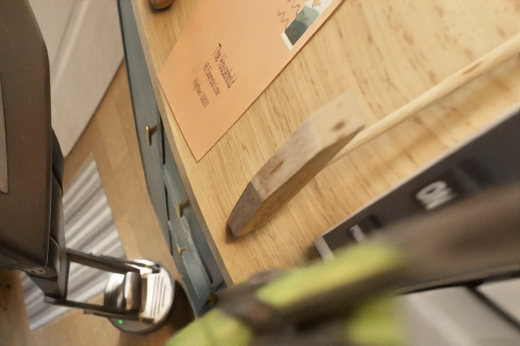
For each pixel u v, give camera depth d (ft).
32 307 5.740
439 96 0.511
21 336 6.058
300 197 0.633
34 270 0.999
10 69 0.604
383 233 0.168
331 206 0.601
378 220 0.448
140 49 1.359
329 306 0.169
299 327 0.203
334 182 0.604
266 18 0.726
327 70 0.644
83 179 4.625
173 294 2.531
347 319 0.177
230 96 0.754
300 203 0.631
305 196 0.628
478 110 0.535
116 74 4.146
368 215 0.459
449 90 0.509
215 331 0.207
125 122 3.999
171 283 2.545
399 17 0.602
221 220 0.739
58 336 5.036
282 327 0.312
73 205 4.814
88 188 4.527
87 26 3.674
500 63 0.507
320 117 0.451
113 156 4.150
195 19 0.843
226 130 0.750
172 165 1.236
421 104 0.511
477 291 0.413
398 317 0.167
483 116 0.531
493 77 0.535
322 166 0.496
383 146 0.577
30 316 5.784
